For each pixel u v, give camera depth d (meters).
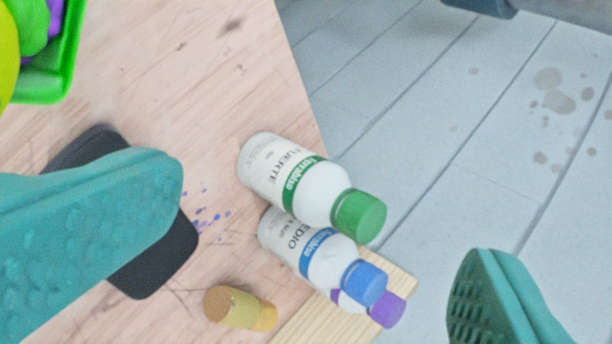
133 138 0.241
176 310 0.320
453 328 0.075
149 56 0.227
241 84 0.281
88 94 0.211
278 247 0.331
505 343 0.052
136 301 0.289
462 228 0.470
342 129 0.623
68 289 0.058
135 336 0.300
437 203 0.500
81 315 0.259
